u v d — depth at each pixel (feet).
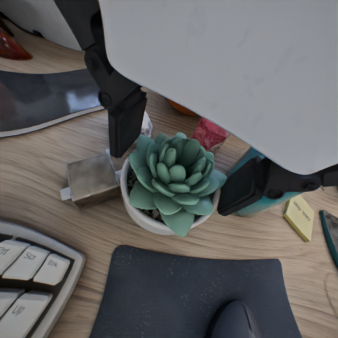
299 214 0.697
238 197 0.280
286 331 0.403
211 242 0.534
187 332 0.337
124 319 0.319
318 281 0.538
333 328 0.460
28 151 0.499
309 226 0.671
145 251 0.451
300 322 0.436
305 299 0.481
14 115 0.530
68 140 0.590
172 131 0.787
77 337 0.291
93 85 0.788
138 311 0.338
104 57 0.188
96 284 0.354
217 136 0.576
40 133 0.560
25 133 0.535
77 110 0.650
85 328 0.299
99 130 0.666
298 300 0.472
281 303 0.441
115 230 0.469
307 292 0.498
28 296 0.251
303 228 0.651
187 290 0.408
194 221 0.342
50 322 0.262
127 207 0.346
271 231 0.624
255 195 0.240
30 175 0.455
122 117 0.241
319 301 0.494
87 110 0.683
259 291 0.448
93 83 0.799
